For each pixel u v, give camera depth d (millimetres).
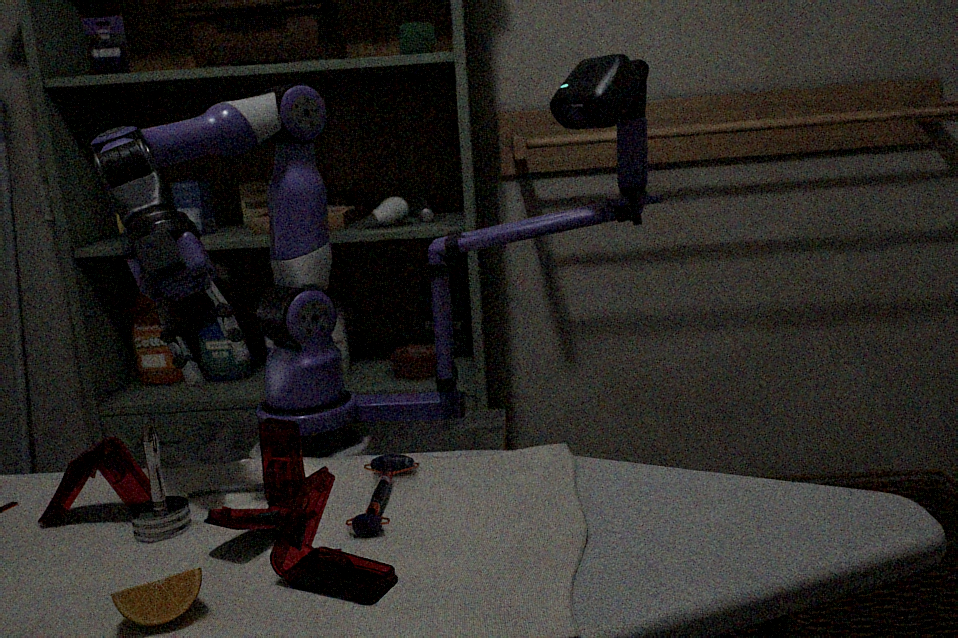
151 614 617
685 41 1938
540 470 854
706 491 788
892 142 1951
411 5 1935
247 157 2026
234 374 1950
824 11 1913
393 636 595
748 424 2131
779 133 1956
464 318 1990
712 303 2067
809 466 2149
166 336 783
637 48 1945
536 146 1643
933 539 684
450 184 2019
